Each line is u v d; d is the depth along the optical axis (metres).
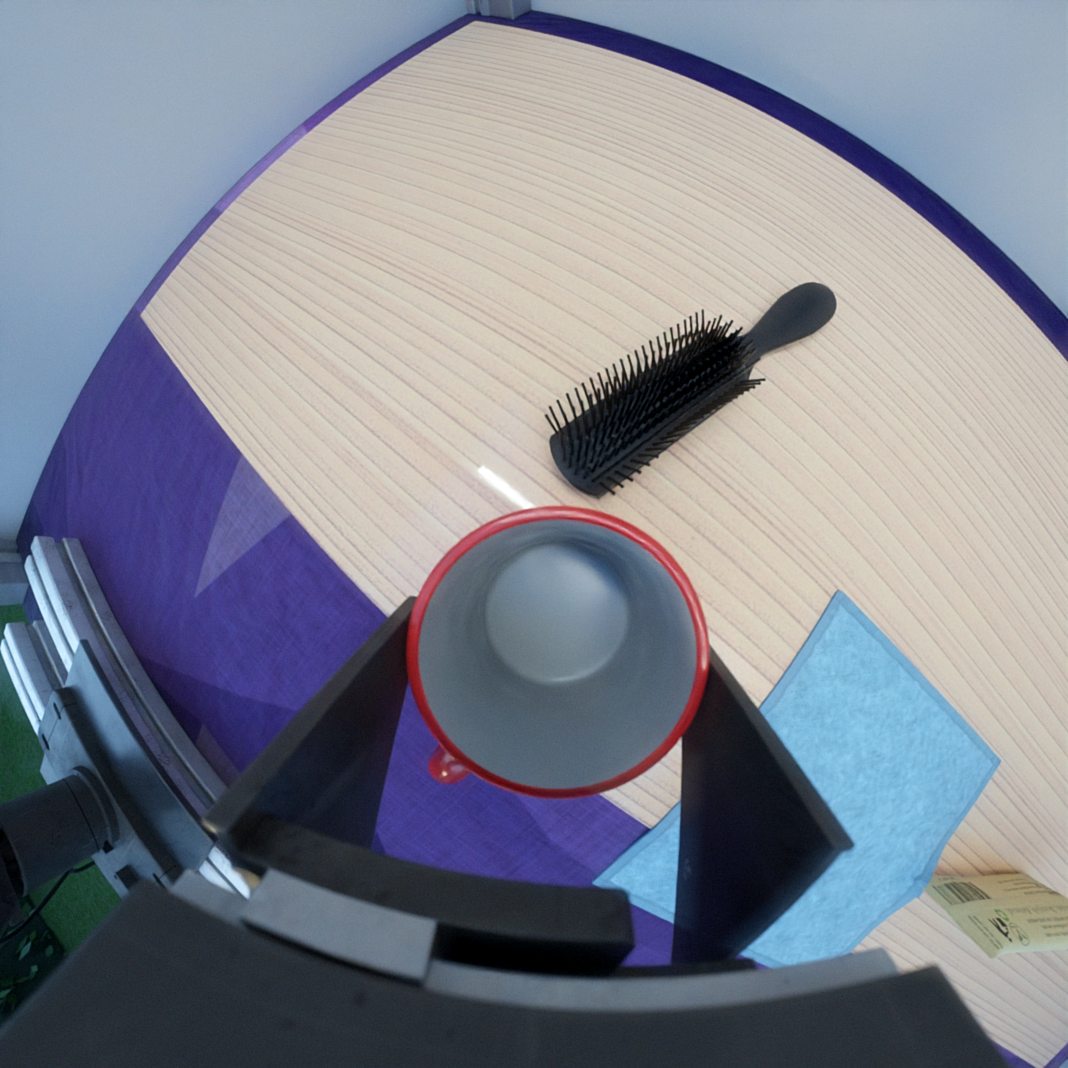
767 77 0.185
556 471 0.185
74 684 0.165
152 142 0.161
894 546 0.164
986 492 0.157
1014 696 0.146
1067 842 0.127
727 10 0.155
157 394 0.223
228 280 0.220
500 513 0.186
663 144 0.193
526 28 0.221
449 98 0.215
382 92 0.225
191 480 0.212
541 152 0.201
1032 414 0.154
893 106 0.146
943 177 0.159
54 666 0.206
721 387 0.144
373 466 0.194
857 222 0.176
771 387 0.177
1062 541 0.147
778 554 0.172
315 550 0.198
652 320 0.185
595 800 0.175
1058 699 0.139
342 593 0.195
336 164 0.220
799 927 0.150
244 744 0.196
